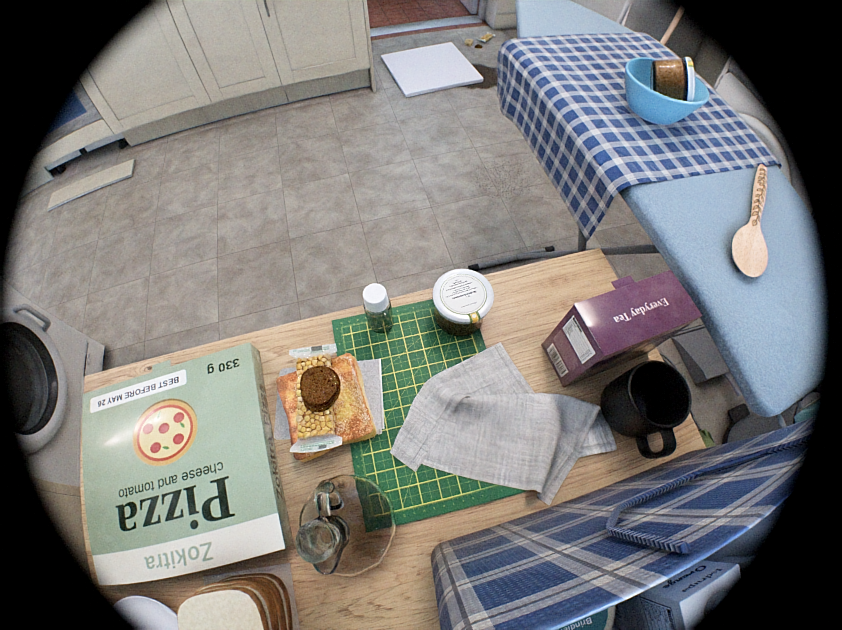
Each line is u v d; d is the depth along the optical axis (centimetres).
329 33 168.6
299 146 184.6
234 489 42.3
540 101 63.8
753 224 46.7
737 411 116.7
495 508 44.2
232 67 169.2
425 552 42.2
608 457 46.3
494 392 50.2
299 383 46.8
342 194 168.8
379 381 51.0
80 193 176.2
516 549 27.5
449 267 150.0
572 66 65.3
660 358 52.1
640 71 57.5
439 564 31.7
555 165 65.8
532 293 57.2
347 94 203.9
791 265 45.0
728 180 52.1
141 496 41.7
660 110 52.6
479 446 47.1
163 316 142.9
